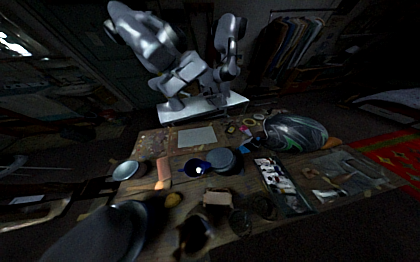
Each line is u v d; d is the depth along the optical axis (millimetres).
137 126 1764
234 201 383
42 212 326
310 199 377
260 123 721
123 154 1326
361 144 1267
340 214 793
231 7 1155
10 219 275
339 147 540
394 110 1513
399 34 1930
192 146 583
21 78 1308
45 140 1599
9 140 1570
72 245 206
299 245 686
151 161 530
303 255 654
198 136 640
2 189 259
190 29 1212
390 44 2093
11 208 372
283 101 2190
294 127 381
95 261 187
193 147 577
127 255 243
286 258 649
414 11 1620
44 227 817
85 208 900
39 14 935
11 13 887
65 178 1117
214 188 413
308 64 1912
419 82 1712
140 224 284
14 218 280
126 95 1836
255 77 1778
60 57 1211
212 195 361
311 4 1279
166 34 308
